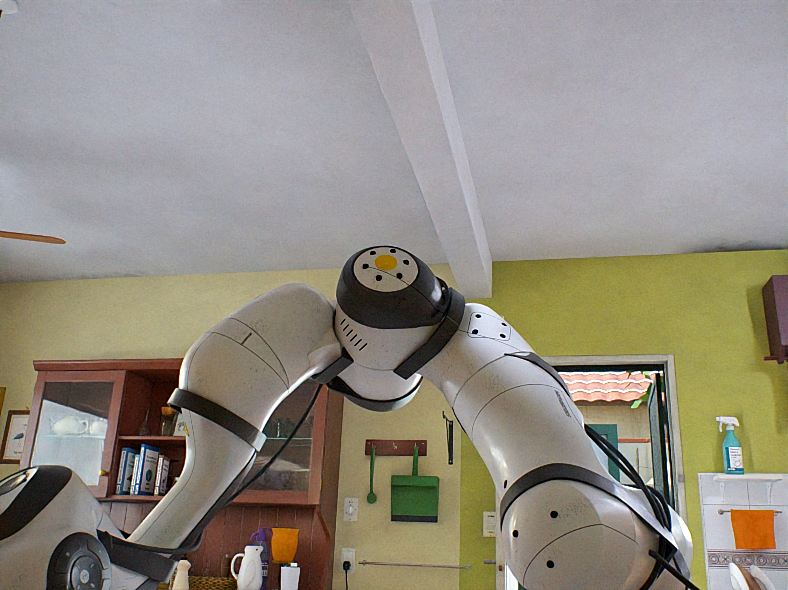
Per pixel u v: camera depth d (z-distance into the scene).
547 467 0.631
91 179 3.271
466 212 2.964
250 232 3.752
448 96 2.471
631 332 3.706
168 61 2.452
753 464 3.386
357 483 3.745
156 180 3.257
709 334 3.622
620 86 2.483
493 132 2.785
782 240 3.585
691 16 2.150
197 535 0.743
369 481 3.736
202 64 2.461
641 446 6.583
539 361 0.771
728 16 2.143
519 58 2.367
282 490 3.507
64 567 0.561
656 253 3.798
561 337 3.773
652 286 3.761
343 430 3.853
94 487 3.713
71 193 3.410
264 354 0.763
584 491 0.601
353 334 0.789
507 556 0.614
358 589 3.572
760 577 3.006
